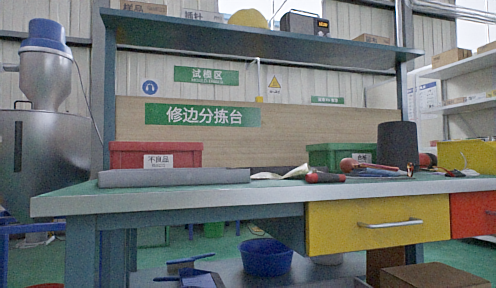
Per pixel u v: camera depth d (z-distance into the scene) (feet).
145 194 1.781
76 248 1.778
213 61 13.497
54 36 4.628
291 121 4.565
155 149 3.128
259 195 1.998
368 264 4.297
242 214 2.114
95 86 11.111
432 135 11.954
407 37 15.807
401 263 4.051
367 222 2.372
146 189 1.951
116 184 2.071
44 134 3.928
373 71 15.550
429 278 3.536
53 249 9.397
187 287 4.411
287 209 2.221
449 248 8.981
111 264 3.391
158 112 3.976
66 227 1.769
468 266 7.474
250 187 2.005
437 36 17.744
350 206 2.331
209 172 2.271
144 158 3.093
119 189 1.975
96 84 11.124
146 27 3.800
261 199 2.001
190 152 3.285
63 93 4.686
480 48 9.275
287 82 14.564
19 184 3.786
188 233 11.246
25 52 4.415
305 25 4.631
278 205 2.201
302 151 4.597
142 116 3.913
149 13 3.595
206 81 13.300
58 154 4.036
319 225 2.240
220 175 2.296
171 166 3.180
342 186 2.197
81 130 4.374
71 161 4.187
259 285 4.783
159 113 3.979
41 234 4.318
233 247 9.362
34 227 3.728
